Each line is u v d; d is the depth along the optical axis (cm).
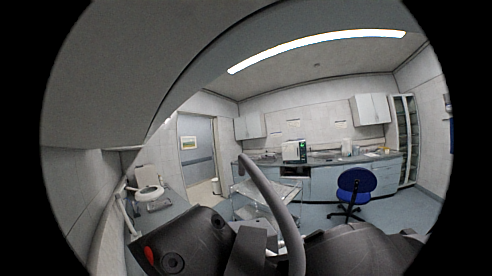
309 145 205.0
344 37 57.3
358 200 67.5
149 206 57.3
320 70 146.7
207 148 383.3
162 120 9.3
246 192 121.7
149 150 104.8
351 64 104.6
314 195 149.2
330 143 178.5
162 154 121.1
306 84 197.7
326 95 175.7
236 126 272.6
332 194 130.5
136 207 46.5
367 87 116.0
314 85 187.8
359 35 43.0
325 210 123.3
